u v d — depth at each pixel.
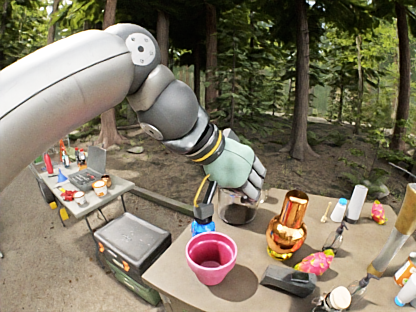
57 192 1.111
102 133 5.183
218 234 0.470
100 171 1.405
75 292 0.860
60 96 0.080
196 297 0.363
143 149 4.520
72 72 0.082
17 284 0.636
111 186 1.323
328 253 0.379
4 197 1.723
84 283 0.977
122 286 1.058
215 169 0.232
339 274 0.369
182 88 0.175
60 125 0.089
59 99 0.080
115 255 0.843
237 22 2.855
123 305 0.889
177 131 0.183
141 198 2.459
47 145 0.088
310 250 0.500
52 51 0.072
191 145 0.206
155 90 0.153
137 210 2.158
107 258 0.992
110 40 0.101
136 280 0.874
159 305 0.950
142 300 0.969
